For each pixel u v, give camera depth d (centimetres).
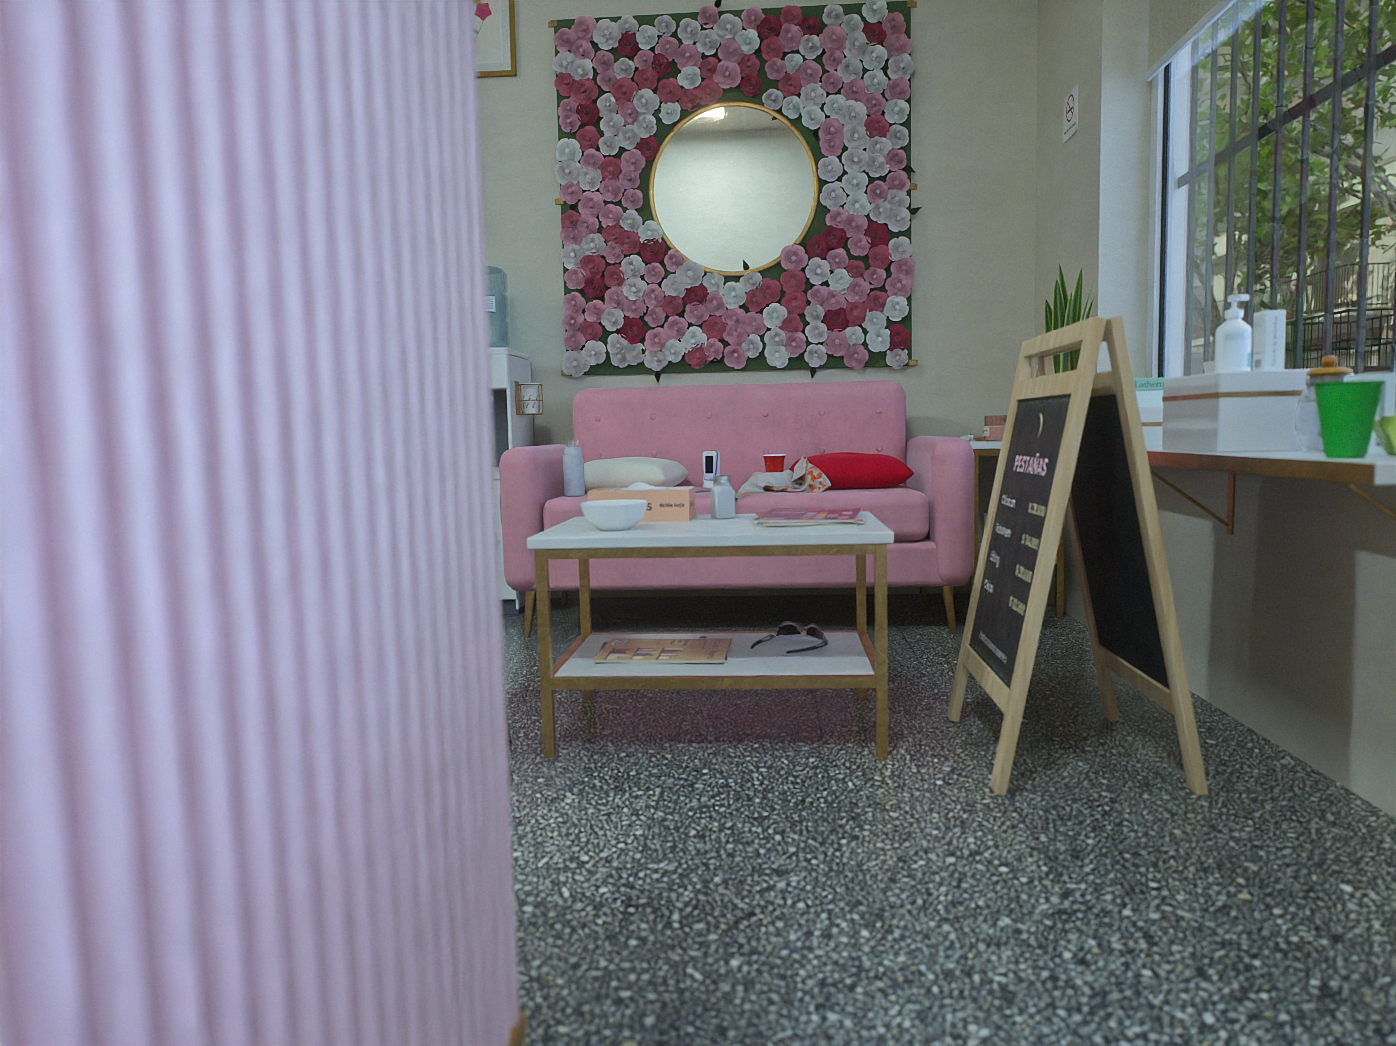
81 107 34.4
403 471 62.2
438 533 68.9
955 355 351.0
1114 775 170.5
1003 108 341.5
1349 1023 99.3
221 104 42.0
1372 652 154.7
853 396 328.5
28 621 30.6
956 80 341.7
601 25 343.1
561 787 171.1
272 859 45.2
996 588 187.0
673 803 162.5
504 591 333.9
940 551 282.0
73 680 33.2
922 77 342.4
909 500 281.0
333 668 53.0
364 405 56.3
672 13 345.0
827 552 179.2
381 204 60.2
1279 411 163.3
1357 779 159.2
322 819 50.8
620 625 314.1
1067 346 169.3
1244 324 176.4
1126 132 275.5
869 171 343.2
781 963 113.0
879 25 336.2
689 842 146.9
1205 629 214.4
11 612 30.2
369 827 57.2
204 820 40.5
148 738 36.9
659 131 349.3
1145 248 278.2
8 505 30.0
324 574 52.4
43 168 31.9
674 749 190.1
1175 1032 98.6
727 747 190.6
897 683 235.0
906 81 339.2
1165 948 114.3
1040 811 155.5
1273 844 141.4
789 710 214.6
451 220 73.1
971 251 347.0
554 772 178.8
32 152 31.6
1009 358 349.8
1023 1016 101.8
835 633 220.1
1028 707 212.6
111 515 35.8
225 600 42.8
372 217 57.9
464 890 74.4
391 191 60.9
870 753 185.1
